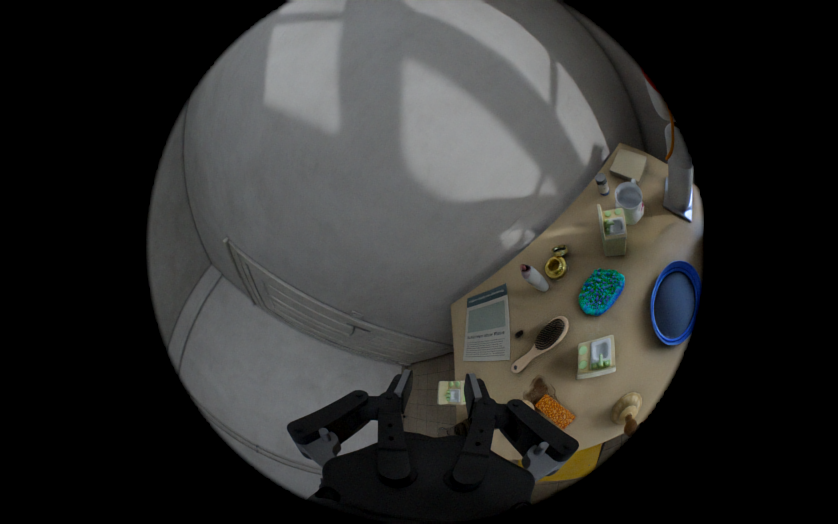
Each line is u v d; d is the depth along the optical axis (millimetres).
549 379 245
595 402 100
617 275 202
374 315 981
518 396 280
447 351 1482
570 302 314
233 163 324
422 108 325
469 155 403
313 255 660
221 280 943
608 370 93
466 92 290
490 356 444
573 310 295
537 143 353
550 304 368
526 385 286
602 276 242
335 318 1084
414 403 1411
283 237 595
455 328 669
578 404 133
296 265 714
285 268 740
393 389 86
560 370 236
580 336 242
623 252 202
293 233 580
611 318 186
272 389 747
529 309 424
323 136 355
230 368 493
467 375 103
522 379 308
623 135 210
